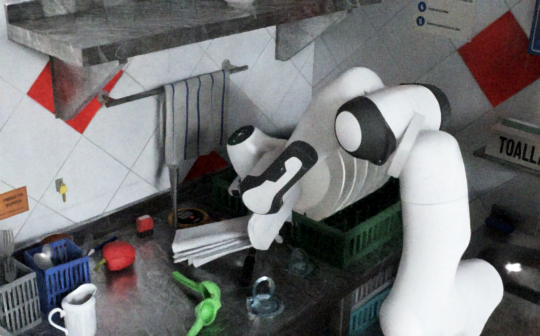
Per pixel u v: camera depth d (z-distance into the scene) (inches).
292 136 54.27
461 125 84.59
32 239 72.14
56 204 73.03
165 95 77.04
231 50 85.02
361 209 84.90
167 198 83.33
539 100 77.13
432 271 45.47
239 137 61.37
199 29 64.37
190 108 78.78
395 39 87.40
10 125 66.46
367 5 88.75
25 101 66.86
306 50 95.50
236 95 88.06
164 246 76.38
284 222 69.77
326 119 51.49
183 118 78.38
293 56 93.87
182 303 67.12
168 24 64.07
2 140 66.32
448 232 45.23
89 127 73.18
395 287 46.68
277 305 67.18
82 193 75.07
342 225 81.28
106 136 75.14
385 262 75.97
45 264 60.98
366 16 89.34
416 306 45.03
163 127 78.28
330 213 79.40
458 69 82.72
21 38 61.81
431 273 45.47
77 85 65.90
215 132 83.26
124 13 67.48
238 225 73.57
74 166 73.26
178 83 76.77
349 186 78.96
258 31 87.48
